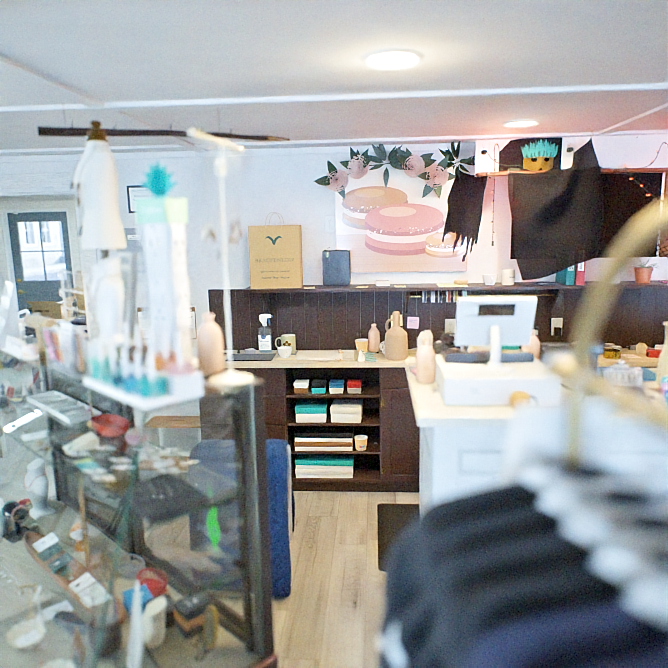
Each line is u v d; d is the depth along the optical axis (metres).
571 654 0.542
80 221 4.037
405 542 0.909
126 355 1.813
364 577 2.990
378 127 3.123
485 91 2.289
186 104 2.375
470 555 0.687
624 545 0.643
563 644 0.543
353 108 2.604
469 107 2.634
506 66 1.956
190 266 4.061
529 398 2.084
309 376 4.119
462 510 0.808
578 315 3.938
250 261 3.811
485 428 2.121
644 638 0.529
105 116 2.674
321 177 3.769
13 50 1.678
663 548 0.585
